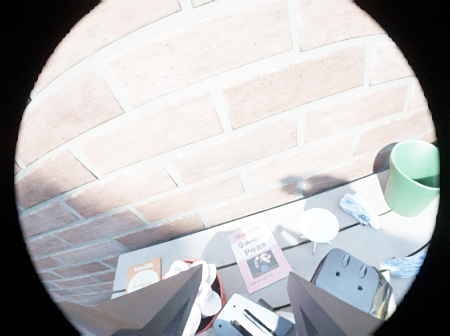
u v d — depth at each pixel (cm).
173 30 18.2
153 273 37.1
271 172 35.0
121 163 27.9
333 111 28.0
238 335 16.4
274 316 16.2
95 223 36.4
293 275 8.9
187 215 39.7
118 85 20.8
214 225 44.1
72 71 18.5
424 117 31.6
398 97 27.8
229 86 23.1
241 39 19.8
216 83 22.8
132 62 19.3
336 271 14.0
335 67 23.3
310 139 31.1
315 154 33.8
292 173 36.2
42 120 21.0
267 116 26.7
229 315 17.4
